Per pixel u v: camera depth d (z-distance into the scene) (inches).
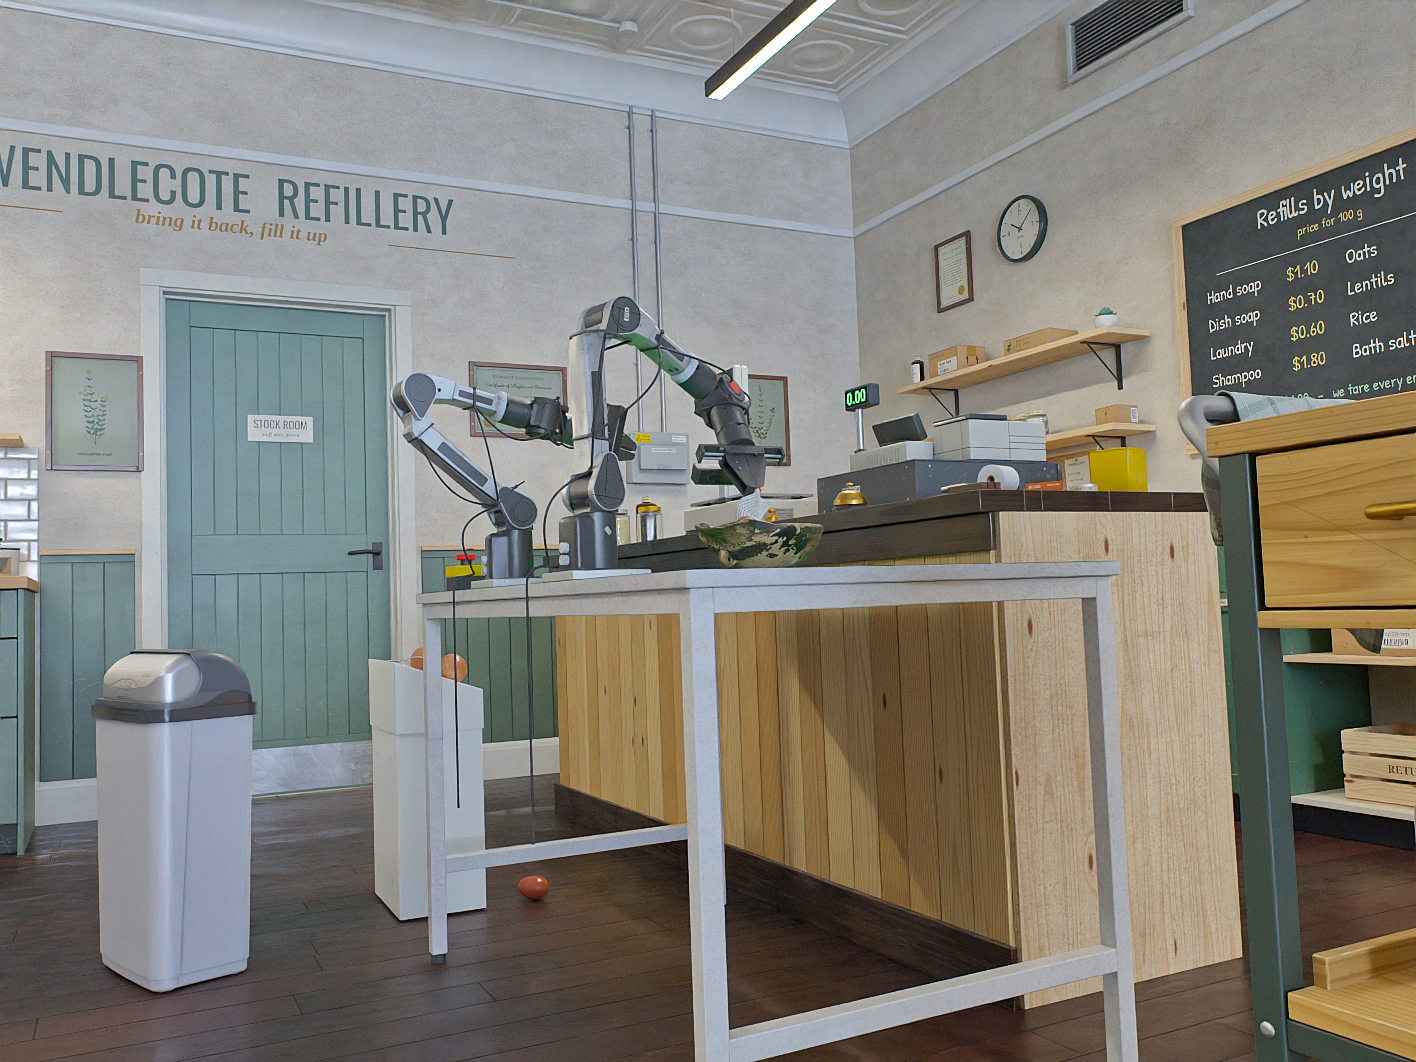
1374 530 29.36
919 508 88.71
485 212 208.03
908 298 226.62
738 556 68.39
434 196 204.09
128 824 94.34
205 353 189.62
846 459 238.55
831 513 99.60
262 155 190.86
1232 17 160.82
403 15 196.62
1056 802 83.73
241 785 95.96
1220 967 88.62
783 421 232.14
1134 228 176.40
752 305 231.24
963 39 207.40
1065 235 189.19
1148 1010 80.17
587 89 216.92
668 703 132.42
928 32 209.24
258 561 190.62
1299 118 151.80
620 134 221.02
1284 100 153.73
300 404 195.65
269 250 191.12
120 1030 83.46
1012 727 82.43
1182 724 89.85
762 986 88.01
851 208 243.60
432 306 202.53
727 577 55.96
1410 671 137.97
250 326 192.68
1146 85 173.93
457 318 204.36
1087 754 85.35
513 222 210.23
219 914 94.44
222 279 186.90
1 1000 91.12
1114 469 96.25
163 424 182.18
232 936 95.14
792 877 107.03
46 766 171.52
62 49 179.64
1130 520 88.95
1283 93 153.86
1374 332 142.36
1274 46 155.03
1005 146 201.82
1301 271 151.07
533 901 115.99
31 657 164.14
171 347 187.09
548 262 212.68
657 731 135.08
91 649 175.20
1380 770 127.26
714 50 214.57
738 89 227.67
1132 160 176.69
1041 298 194.14
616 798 146.22
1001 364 191.42
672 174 225.36
